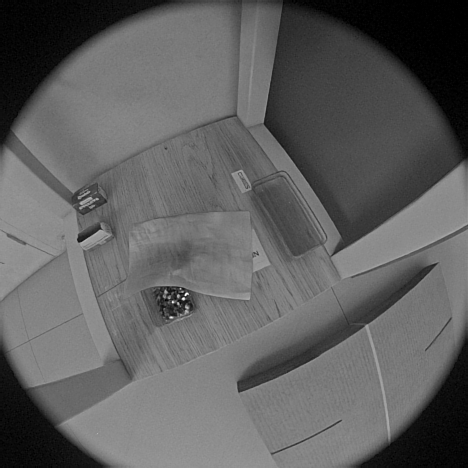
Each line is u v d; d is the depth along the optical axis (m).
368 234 0.283
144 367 0.357
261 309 0.390
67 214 0.433
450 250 0.741
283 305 0.392
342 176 0.415
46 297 0.665
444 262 0.724
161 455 0.522
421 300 0.581
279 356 0.642
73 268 0.401
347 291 0.695
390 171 0.285
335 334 0.647
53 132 0.310
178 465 0.510
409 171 0.246
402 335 0.552
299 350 0.646
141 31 0.223
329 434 0.469
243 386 0.559
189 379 0.618
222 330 0.380
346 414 0.488
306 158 0.505
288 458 0.448
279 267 0.410
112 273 0.401
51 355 0.603
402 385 0.500
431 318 0.561
